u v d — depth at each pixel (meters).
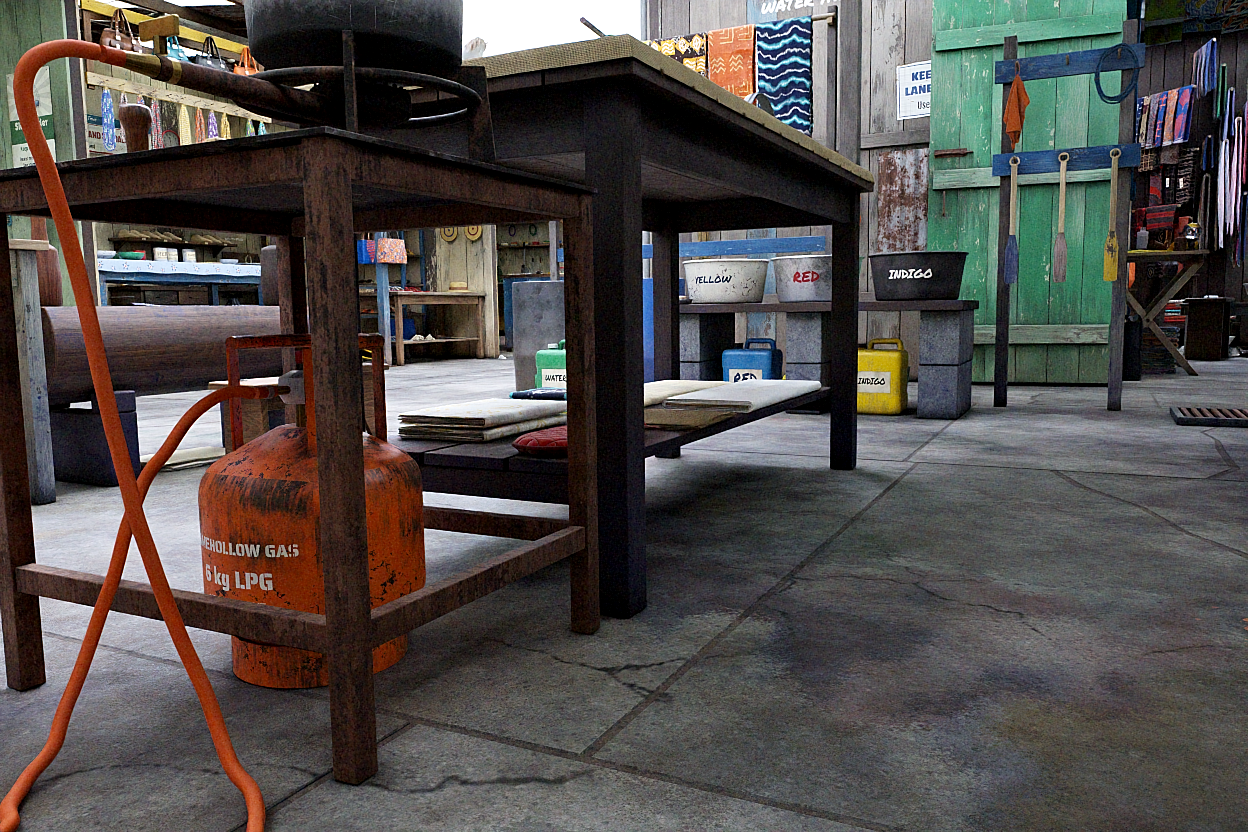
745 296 4.043
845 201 2.413
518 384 4.579
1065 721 0.990
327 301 0.826
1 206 1.031
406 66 1.083
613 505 1.326
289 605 1.065
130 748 0.957
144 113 1.145
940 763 0.903
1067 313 4.950
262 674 1.109
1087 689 1.072
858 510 2.030
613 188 1.274
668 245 2.705
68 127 5.187
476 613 1.372
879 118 5.354
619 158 1.266
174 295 8.674
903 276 3.669
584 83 1.267
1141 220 9.442
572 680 1.118
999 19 4.908
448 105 1.390
